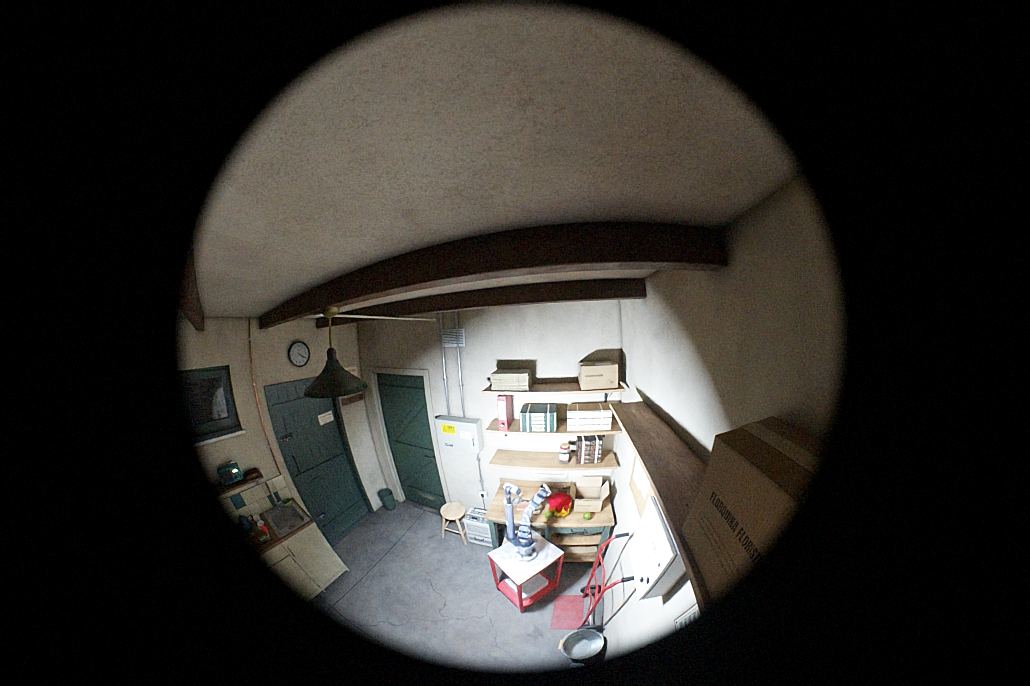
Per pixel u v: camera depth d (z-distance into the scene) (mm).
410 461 2350
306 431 1499
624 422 899
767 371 255
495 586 1148
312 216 279
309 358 1611
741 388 347
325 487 1486
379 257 593
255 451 800
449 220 444
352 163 196
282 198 186
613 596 692
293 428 1348
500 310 1901
